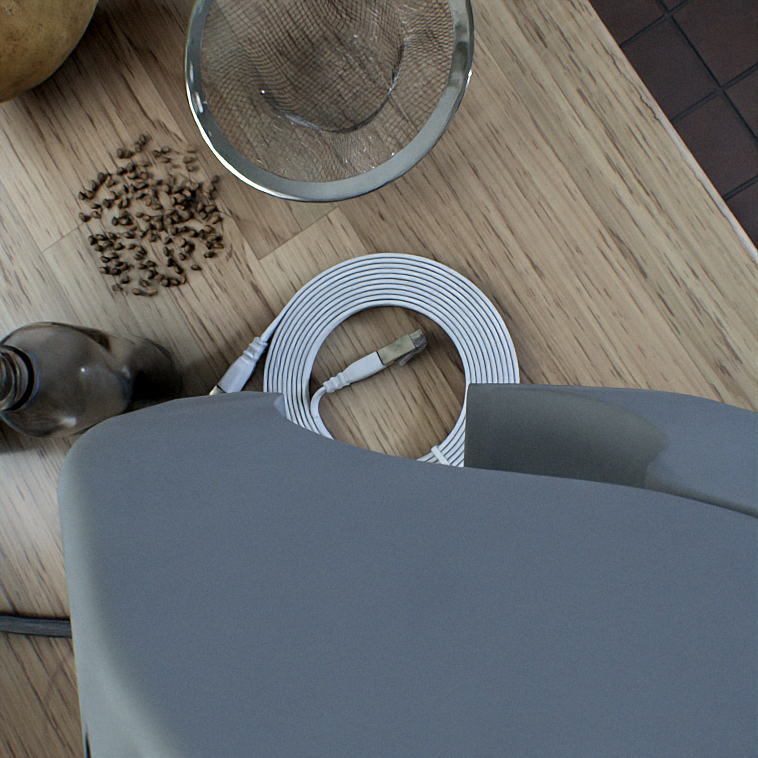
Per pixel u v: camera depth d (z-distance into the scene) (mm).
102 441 66
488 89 258
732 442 66
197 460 59
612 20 1119
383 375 262
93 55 287
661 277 245
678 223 245
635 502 51
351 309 259
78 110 287
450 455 250
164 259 279
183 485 54
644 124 247
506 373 247
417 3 263
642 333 246
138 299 281
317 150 269
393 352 249
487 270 256
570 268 251
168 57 281
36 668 285
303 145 244
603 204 249
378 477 56
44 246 289
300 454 61
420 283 255
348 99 267
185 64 251
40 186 290
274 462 59
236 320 273
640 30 1112
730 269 241
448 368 258
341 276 260
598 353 249
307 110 269
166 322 279
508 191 255
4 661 288
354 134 266
